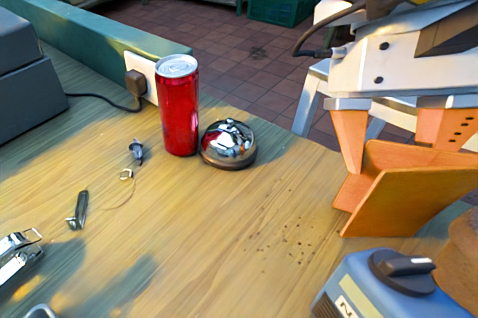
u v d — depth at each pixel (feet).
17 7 2.764
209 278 0.993
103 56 1.940
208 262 1.032
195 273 1.010
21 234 1.040
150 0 12.578
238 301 0.932
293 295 0.929
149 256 1.073
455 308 0.584
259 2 9.259
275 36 8.695
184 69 1.151
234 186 1.258
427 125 0.903
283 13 8.873
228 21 9.937
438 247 1.014
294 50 0.901
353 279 0.642
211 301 0.941
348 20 0.827
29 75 1.565
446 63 0.797
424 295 0.576
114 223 1.193
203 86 7.215
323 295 0.772
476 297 0.853
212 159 1.331
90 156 1.505
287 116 6.011
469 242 0.794
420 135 0.922
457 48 0.769
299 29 8.829
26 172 1.475
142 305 0.956
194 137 1.342
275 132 1.475
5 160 1.561
